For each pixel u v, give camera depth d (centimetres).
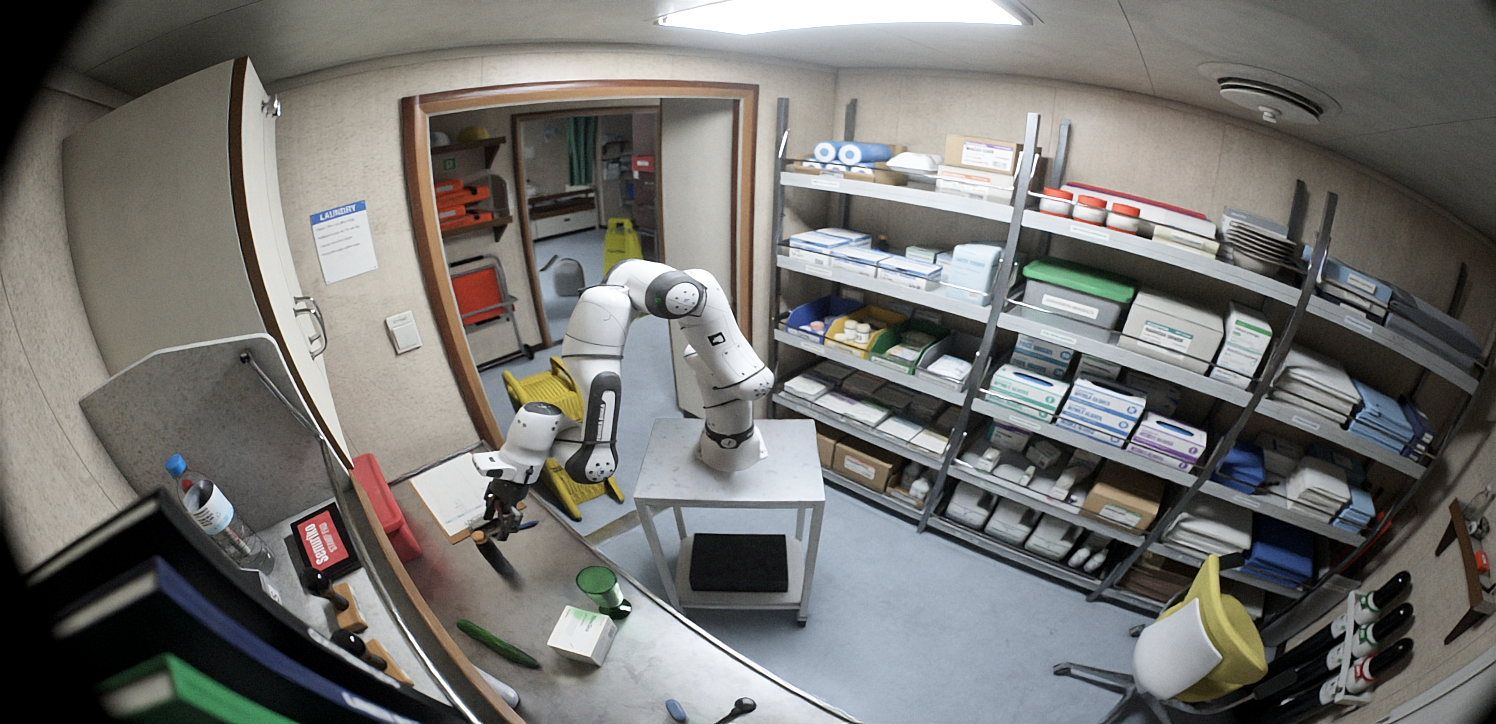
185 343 26.2
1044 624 159.1
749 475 127.8
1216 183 120.5
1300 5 18.7
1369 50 17.0
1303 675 65.2
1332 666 54.4
